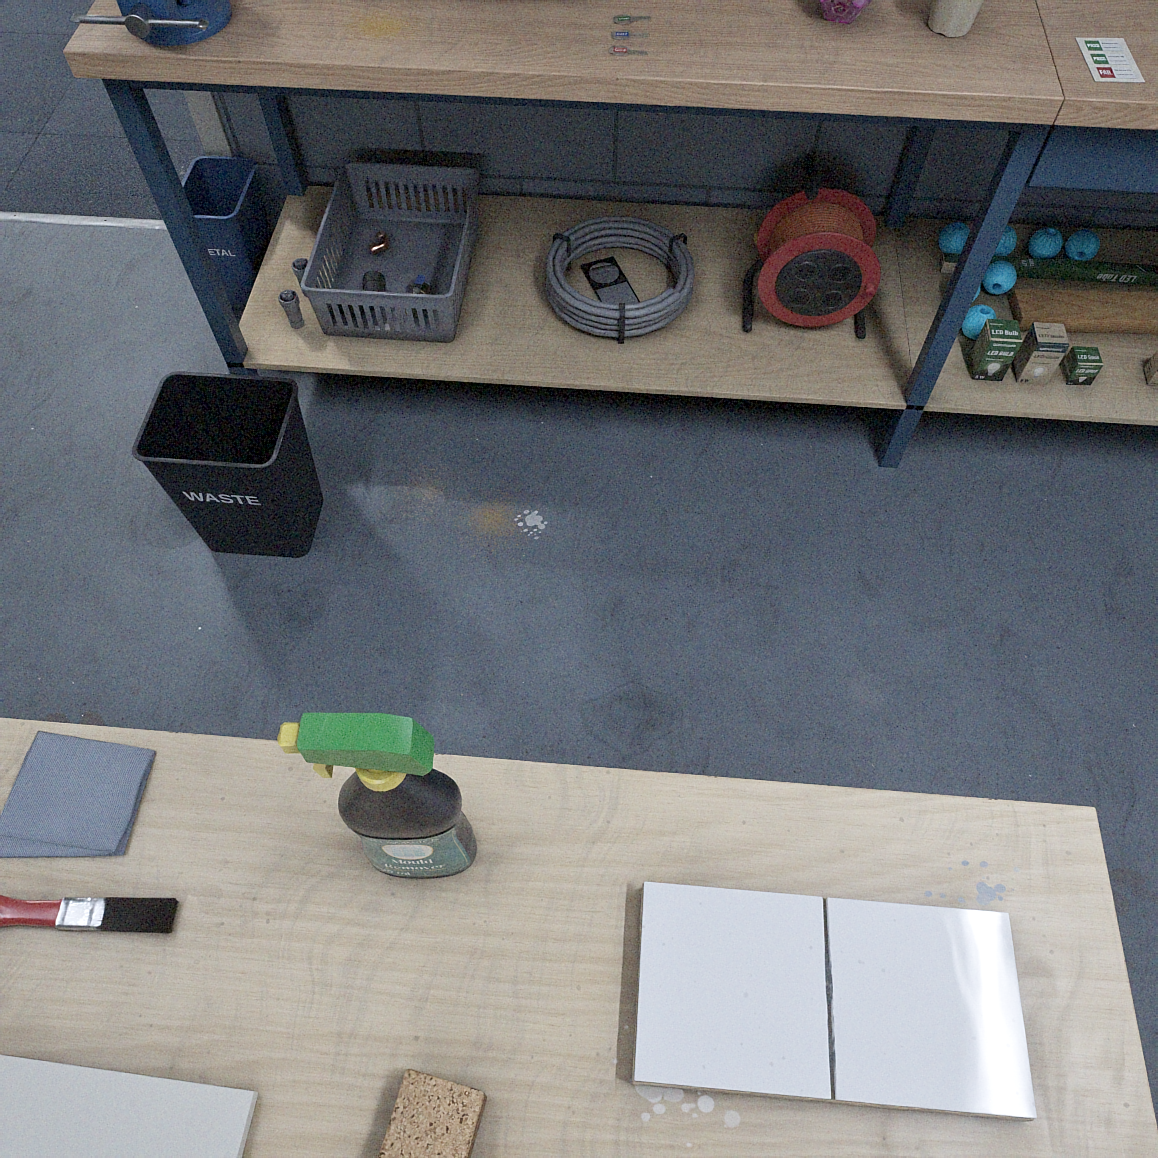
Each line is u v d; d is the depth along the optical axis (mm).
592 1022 773
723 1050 739
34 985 788
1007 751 1796
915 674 1879
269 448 1993
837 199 1918
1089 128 1430
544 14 1462
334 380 2282
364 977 791
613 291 2129
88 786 870
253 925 812
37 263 2497
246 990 786
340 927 811
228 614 1954
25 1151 716
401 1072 754
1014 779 1768
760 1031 746
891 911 792
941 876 831
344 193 2158
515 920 814
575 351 2044
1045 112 1368
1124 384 1990
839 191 1903
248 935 808
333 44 1423
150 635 1929
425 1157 700
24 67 2957
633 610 1955
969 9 1387
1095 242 2126
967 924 787
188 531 2060
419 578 1996
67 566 2015
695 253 2201
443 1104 717
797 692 1860
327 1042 766
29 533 2058
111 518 2078
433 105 2177
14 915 804
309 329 2080
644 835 851
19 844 845
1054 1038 765
